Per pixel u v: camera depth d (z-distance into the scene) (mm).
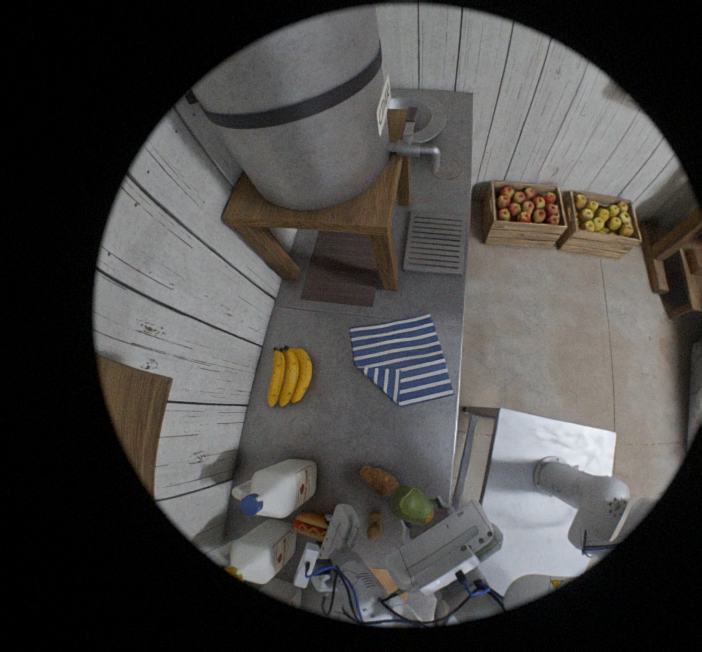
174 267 474
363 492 674
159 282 444
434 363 766
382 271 729
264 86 309
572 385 1458
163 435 465
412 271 870
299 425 733
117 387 244
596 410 1408
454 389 750
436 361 766
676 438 1319
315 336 813
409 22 909
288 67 296
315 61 306
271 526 606
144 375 248
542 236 1619
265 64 282
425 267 855
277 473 543
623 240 1502
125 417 234
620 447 1337
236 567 429
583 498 529
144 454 223
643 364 1473
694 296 1361
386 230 545
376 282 862
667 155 1210
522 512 736
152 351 438
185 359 520
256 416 743
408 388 754
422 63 1084
